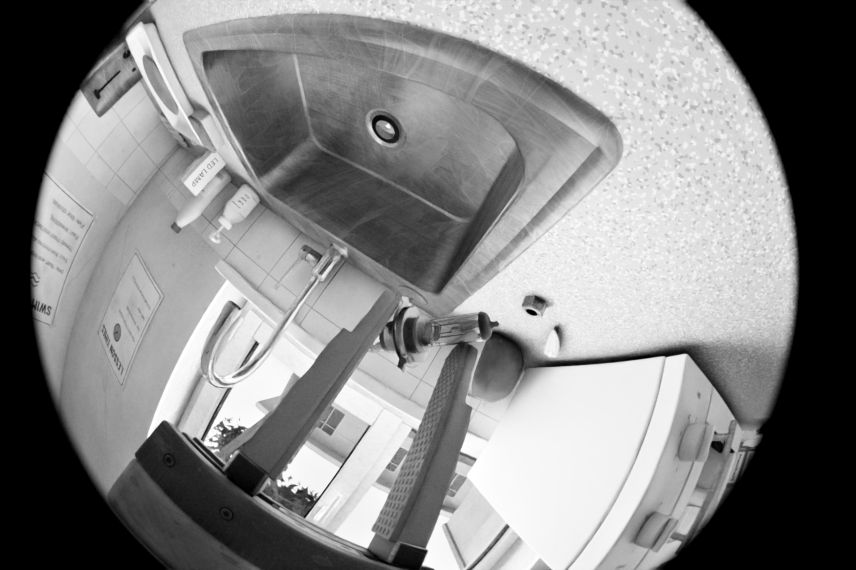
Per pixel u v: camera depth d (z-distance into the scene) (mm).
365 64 133
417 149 411
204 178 470
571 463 207
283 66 320
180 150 681
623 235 136
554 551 120
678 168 76
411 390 522
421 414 468
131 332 438
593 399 247
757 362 72
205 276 544
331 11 100
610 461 159
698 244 92
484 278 296
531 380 425
